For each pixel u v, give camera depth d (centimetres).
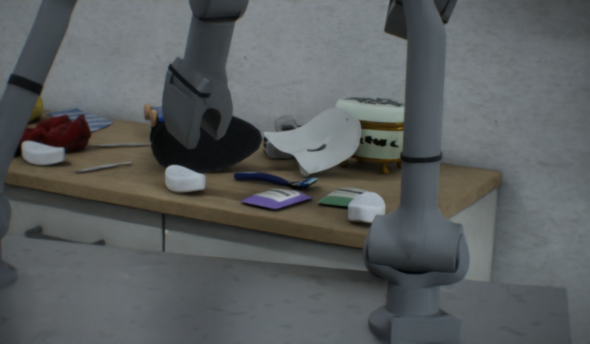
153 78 229.1
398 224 127.3
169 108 164.9
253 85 217.8
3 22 246.7
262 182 180.6
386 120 186.4
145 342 123.9
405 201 126.8
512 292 145.1
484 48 193.7
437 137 124.7
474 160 198.6
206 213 164.9
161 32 226.0
